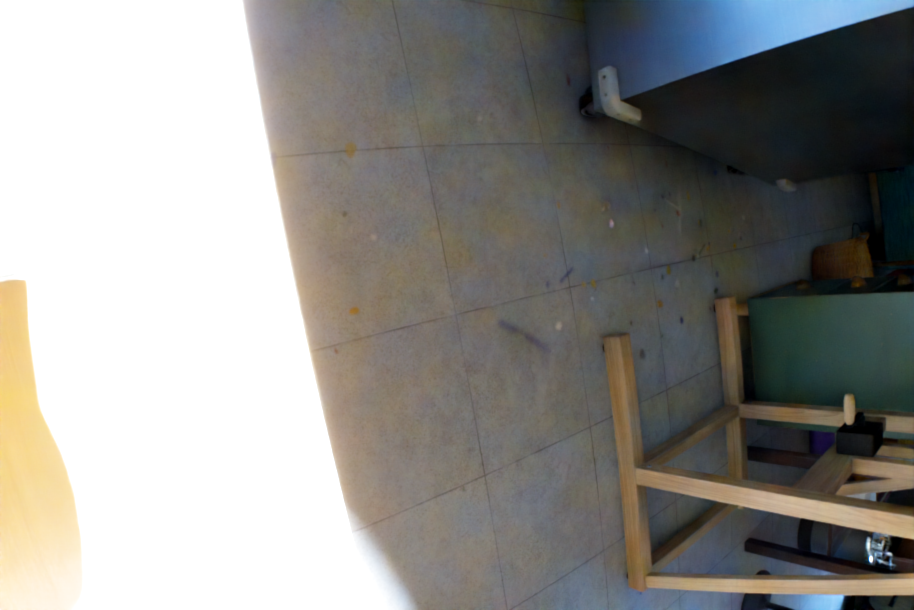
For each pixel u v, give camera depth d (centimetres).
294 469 12.1
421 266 107.8
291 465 12.0
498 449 119.5
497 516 120.3
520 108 119.5
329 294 98.3
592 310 133.2
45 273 5.5
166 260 10.5
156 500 10.6
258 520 11.7
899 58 74.1
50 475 9.5
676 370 153.2
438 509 112.2
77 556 9.8
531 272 122.4
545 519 128.0
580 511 134.3
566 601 133.8
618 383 133.3
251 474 11.6
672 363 152.0
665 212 148.7
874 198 246.3
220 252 11.0
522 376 122.2
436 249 109.4
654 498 150.6
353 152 99.3
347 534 12.8
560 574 131.9
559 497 130.1
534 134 121.9
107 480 10.1
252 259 11.4
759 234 180.4
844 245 196.2
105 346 10.0
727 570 178.1
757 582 112.2
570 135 128.0
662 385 149.8
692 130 122.9
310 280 96.4
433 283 109.3
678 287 152.6
